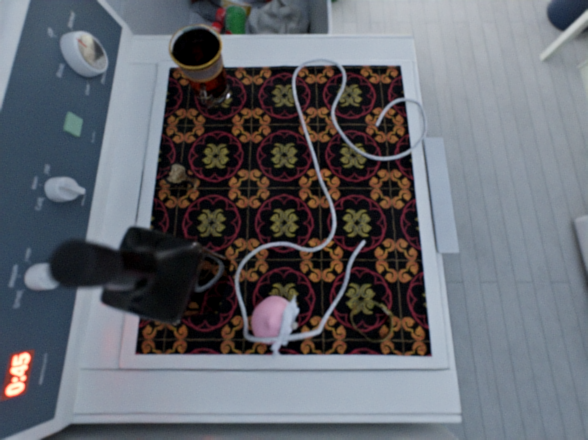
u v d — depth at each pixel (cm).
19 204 36.3
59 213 40.9
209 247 45.9
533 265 137.3
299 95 52.5
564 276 136.0
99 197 47.4
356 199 47.7
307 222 46.8
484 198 145.3
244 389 42.4
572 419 121.8
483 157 150.8
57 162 41.1
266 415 41.8
